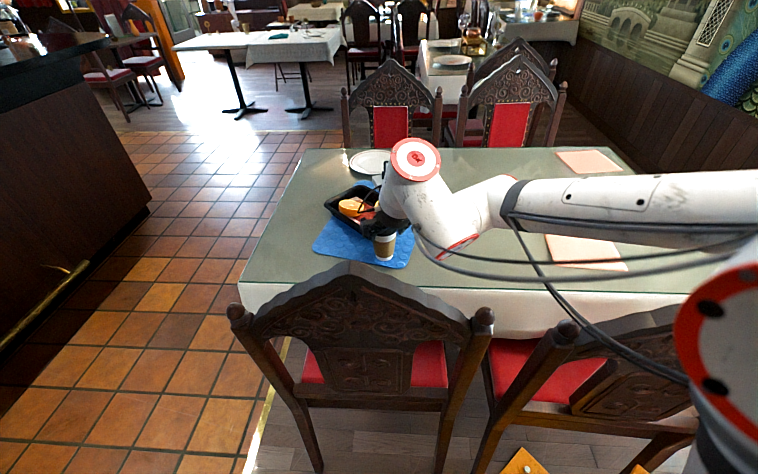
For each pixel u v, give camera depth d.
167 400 1.354
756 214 0.259
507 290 0.767
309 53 3.160
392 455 1.173
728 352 0.168
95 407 1.344
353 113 3.761
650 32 2.527
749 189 0.266
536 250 0.864
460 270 0.322
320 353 0.622
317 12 5.257
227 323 1.632
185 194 2.572
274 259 0.878
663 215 0.313
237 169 2.849
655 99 2.466
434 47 2.777
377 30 3.771
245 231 2.188
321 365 0.663
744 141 1.817
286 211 1.044
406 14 3.630
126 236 2.185
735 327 0.162
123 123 3.811
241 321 0.550
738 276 0.154
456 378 0.672
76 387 1.414
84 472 1.171
